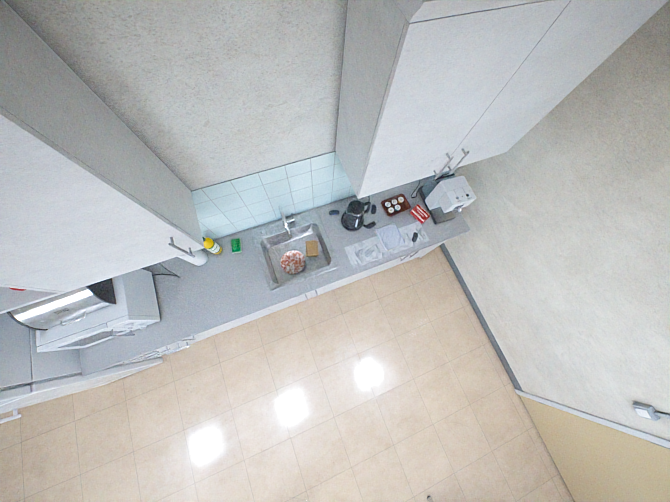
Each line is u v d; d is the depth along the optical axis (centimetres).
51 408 202.6
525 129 115.7
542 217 154.5
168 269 155.9
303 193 152.2
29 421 198.7
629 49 96.8
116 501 187.9
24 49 45.8
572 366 169.5
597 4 61.2
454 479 209.3
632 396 139.2
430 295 257.1
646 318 121.3
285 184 135.9
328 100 95.2
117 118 71.2
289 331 235.8
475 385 233.6
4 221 55.1
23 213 55.1
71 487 188.2
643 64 94.7
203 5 56.6
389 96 64.5
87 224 66.0
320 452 208.1
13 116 39.2
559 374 181.9
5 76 40.0
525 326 197.6
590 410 167.4
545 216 152.5
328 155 126.3
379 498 201.4
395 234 174.3
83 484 189.4
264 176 122.6
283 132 101.6
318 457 206.9
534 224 161.1
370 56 65.5
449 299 257.3
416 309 251.5
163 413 207.9
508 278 197.6
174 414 208.3
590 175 123.6
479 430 222.2
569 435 192.0
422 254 246.3
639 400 136.4
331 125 108.2
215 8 57.9
